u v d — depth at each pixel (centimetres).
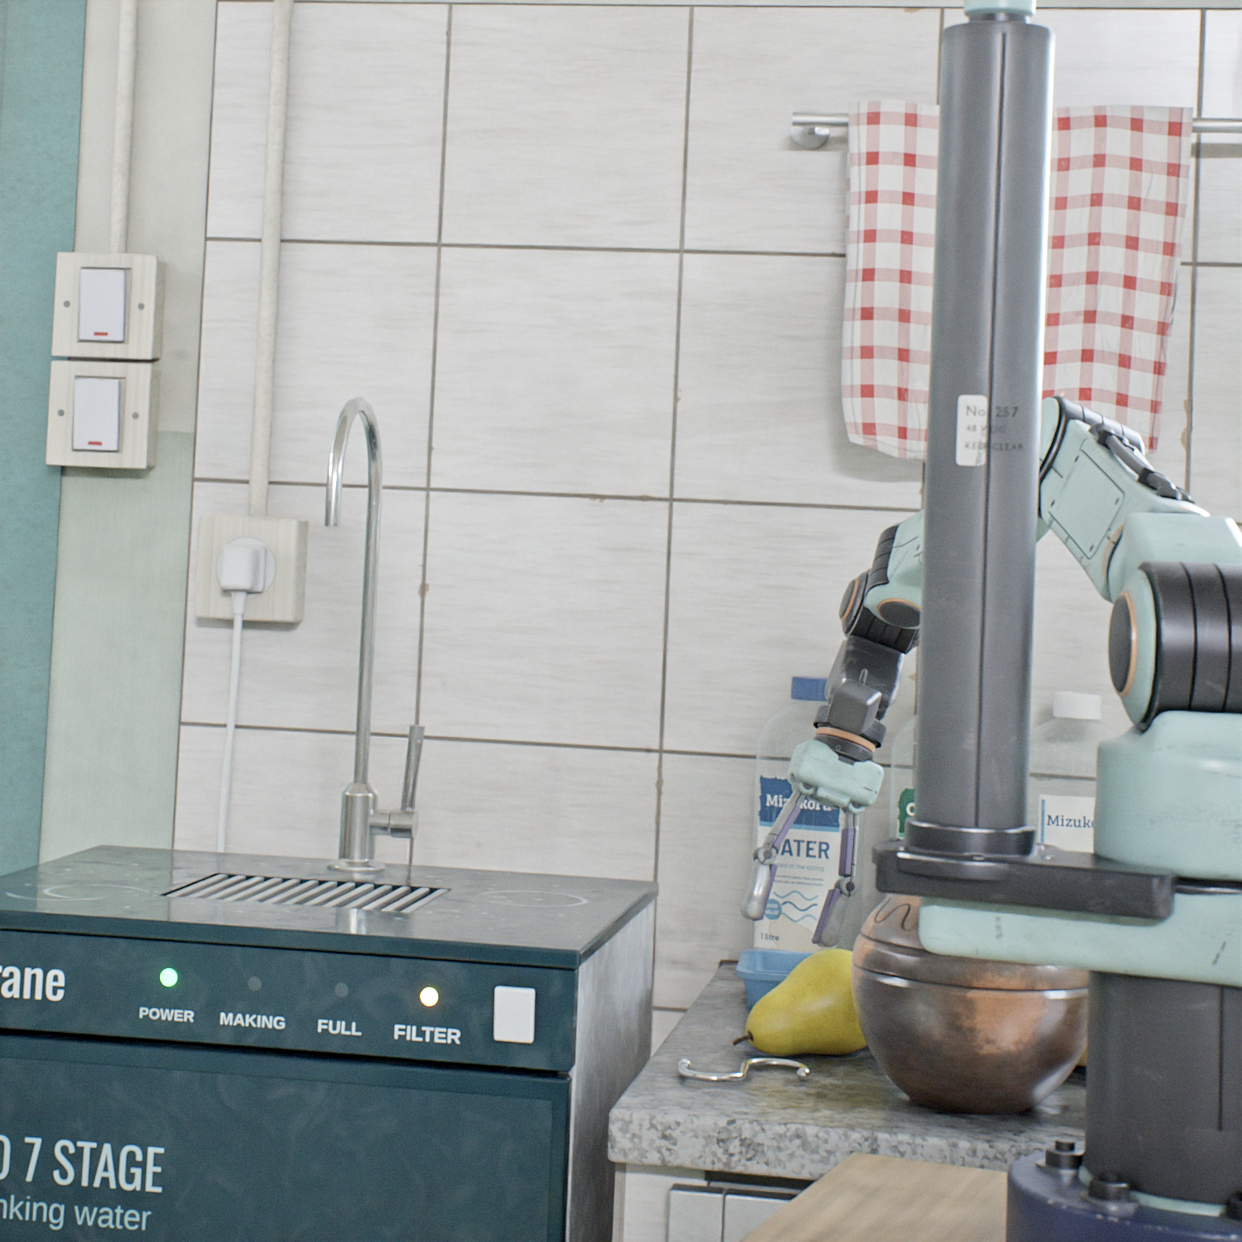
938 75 221.7
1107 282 210.4
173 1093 171.6
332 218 229.9
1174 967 124.3
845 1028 180.1
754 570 221.7
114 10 235.4
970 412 128.5
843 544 220.6
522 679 224.6
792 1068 176.3
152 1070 171.9
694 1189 163.1
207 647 229.5
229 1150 170.7
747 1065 174.6
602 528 224.2
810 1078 174.4
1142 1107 125.6
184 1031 171.7
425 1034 169.0
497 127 227.8
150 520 232.0
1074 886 124.3
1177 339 216.9
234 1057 171.1
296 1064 170.4
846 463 221.0
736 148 224.1
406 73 229.5
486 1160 167.8
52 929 173.5
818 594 220.7
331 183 230.1
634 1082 170.5
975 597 127.9
